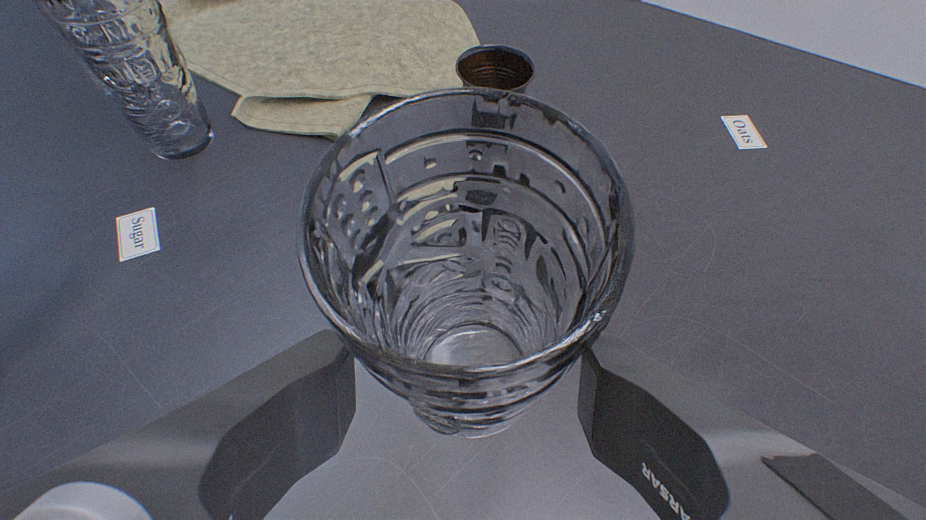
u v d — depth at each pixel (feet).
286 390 0.352
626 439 0.377
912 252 1.426
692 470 0.310
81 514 0.182
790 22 1.960
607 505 1.017
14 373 1.135
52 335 1.191
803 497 0.251
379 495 1.014
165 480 0.253
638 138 1.669
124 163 1.525
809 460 0.278
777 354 1.226
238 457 0.308
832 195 1.546
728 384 1.177
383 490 1.020
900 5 1.752
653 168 1.589
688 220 1.468
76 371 1.142
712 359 1.213
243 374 0.365
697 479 0.305
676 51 1.976
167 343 1.189
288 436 0.359
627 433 0.375
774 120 1.748
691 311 1.289
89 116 1.642
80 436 1.061
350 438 1.077
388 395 1.134
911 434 1.123
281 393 0.346
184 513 0.232
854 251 1.421
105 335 1.196
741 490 0.255
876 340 1.258
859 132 1.726
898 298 1.333
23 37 1.884
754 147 1.658
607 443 0.394
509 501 1.016
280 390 0.345
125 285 1.277
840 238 1.447
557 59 1.917
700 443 0.302
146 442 0.283
